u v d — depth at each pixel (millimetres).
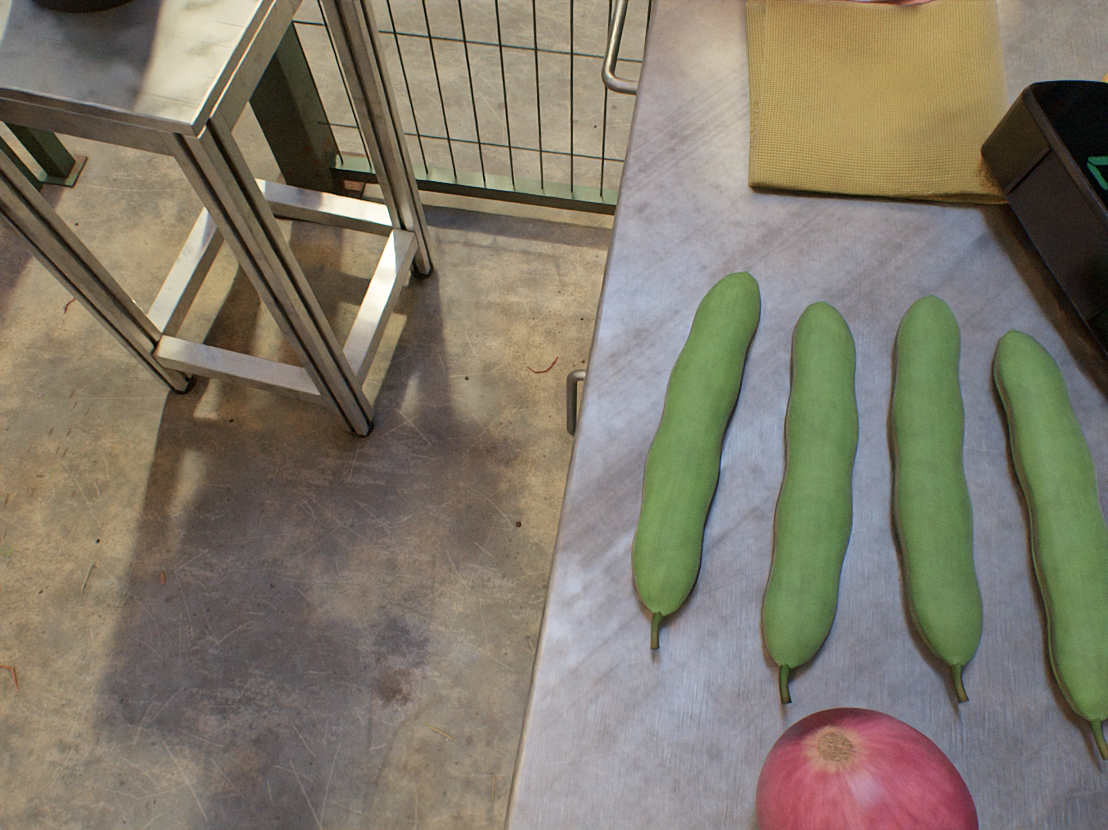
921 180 438
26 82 729
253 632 1210
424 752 1141
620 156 1551
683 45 491
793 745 287
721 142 461
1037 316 413
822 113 459
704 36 493
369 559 1251
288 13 818
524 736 339
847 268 427
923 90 461
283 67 1236
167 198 1529
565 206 1441
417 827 1104
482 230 1489
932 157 440
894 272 425
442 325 1411
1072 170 378
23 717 1168
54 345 1408
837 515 354
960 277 423
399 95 1620
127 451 1328
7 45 747
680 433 371
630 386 402
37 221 970
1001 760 332
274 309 986
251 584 1238
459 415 1344
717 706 342
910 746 276
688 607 359
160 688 1180
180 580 1242
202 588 1237
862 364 404
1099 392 396
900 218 439
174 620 1219
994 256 428
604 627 356
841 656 349
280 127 1346
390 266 1295
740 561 366
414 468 1308
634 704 343
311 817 1110
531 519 1272
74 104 723
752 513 375
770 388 400
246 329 1414
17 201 935
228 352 1239
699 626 355
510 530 1265
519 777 333
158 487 1302
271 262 893
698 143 461
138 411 1356
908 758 271
